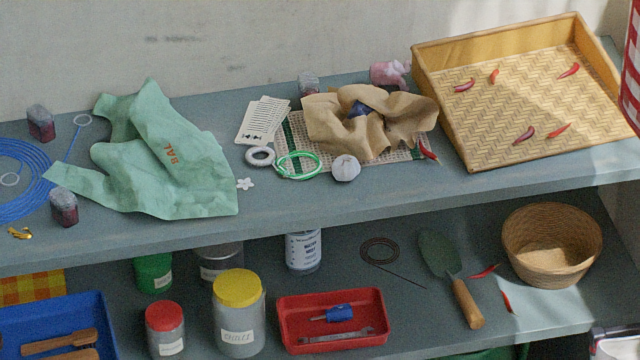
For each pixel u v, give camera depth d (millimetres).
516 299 3238
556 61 3196
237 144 3022
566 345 3670
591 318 3196
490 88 3133
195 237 2838
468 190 2917
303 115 3080
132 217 2873
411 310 3218
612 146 3005
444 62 3168
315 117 2988
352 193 2915
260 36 3116
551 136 3007
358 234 3386
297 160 2981
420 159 2983
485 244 3359
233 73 3157
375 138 2984
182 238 2833
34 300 3239
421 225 3405
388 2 3131
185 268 3316
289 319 3201
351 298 3224
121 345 3156
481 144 3007
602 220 3410
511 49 3202
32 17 2983
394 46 3199
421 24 3180
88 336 3122
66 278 3298
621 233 3592
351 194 2913
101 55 3066
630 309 3214
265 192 2919
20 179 2955
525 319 3196
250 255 3343
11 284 3272
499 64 3191
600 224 3401
